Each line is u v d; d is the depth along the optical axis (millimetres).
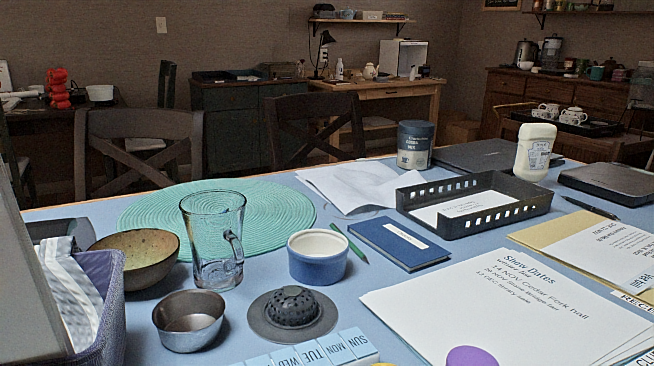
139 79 3382
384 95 3823
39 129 2418
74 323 416
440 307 552
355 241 734
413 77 3897
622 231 762
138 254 639
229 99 3365
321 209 855
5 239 263
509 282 607
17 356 315
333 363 443
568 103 3341
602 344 493
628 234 752
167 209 835
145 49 3337
